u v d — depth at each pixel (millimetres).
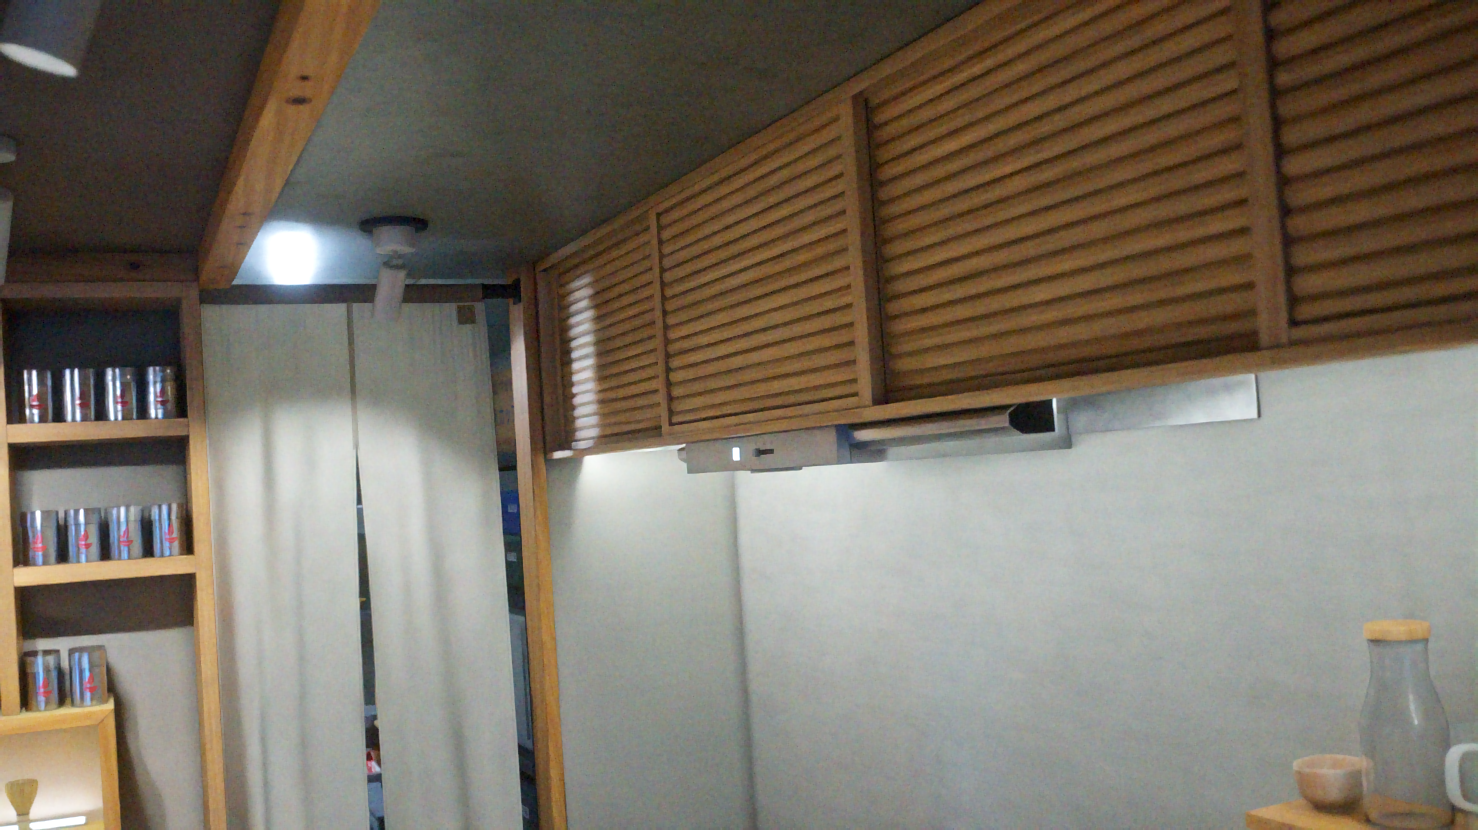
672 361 2413
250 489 2845
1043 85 1489
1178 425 1915
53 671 2577
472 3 1427
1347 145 1094
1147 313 1352
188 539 2871
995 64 1569
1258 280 1179
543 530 3076
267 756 2835
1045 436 2110
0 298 2564
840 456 1961
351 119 1833
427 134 1936
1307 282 1138
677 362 2394
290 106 1544
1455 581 1522
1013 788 2304
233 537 2816
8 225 1833
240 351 2853
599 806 3096
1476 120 992
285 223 2484
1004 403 1597
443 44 1551
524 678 3468
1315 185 1126
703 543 3240
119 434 2638
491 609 3036
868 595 2721
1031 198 1513
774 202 2037
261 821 2791
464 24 1489
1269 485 1767
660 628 3182
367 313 2970
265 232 2554
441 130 1920
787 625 3052
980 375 1618
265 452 2865
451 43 1550
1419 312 1034
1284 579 1750
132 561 2633
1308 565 1714
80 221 2345
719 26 1553
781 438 2117
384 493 2975
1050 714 2205
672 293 2409
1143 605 1995
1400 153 1051
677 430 2390
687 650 3207
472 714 3026
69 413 2614
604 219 2647
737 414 2185
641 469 3187
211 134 1857
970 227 1626
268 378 2871
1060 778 2187
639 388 2637
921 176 1712
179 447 2874
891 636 2647
